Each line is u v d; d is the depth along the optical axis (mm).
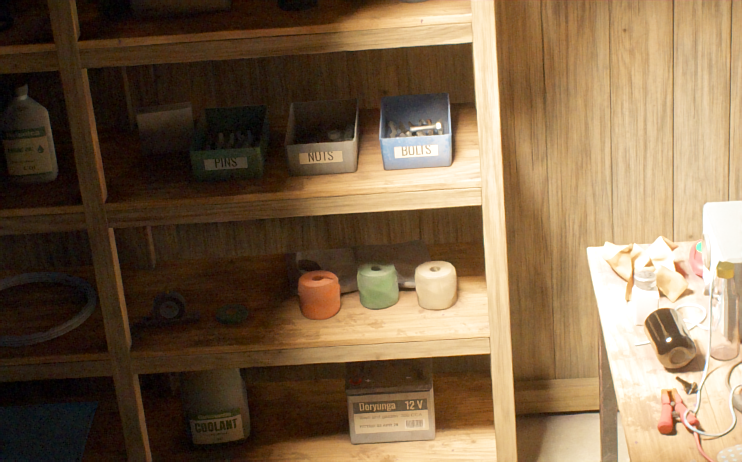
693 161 3930
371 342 3613
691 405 2835
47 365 3654
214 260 3994
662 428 2756
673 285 3158
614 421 3507
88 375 3663
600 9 3767
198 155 3498
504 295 3554
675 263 3295
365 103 3878
